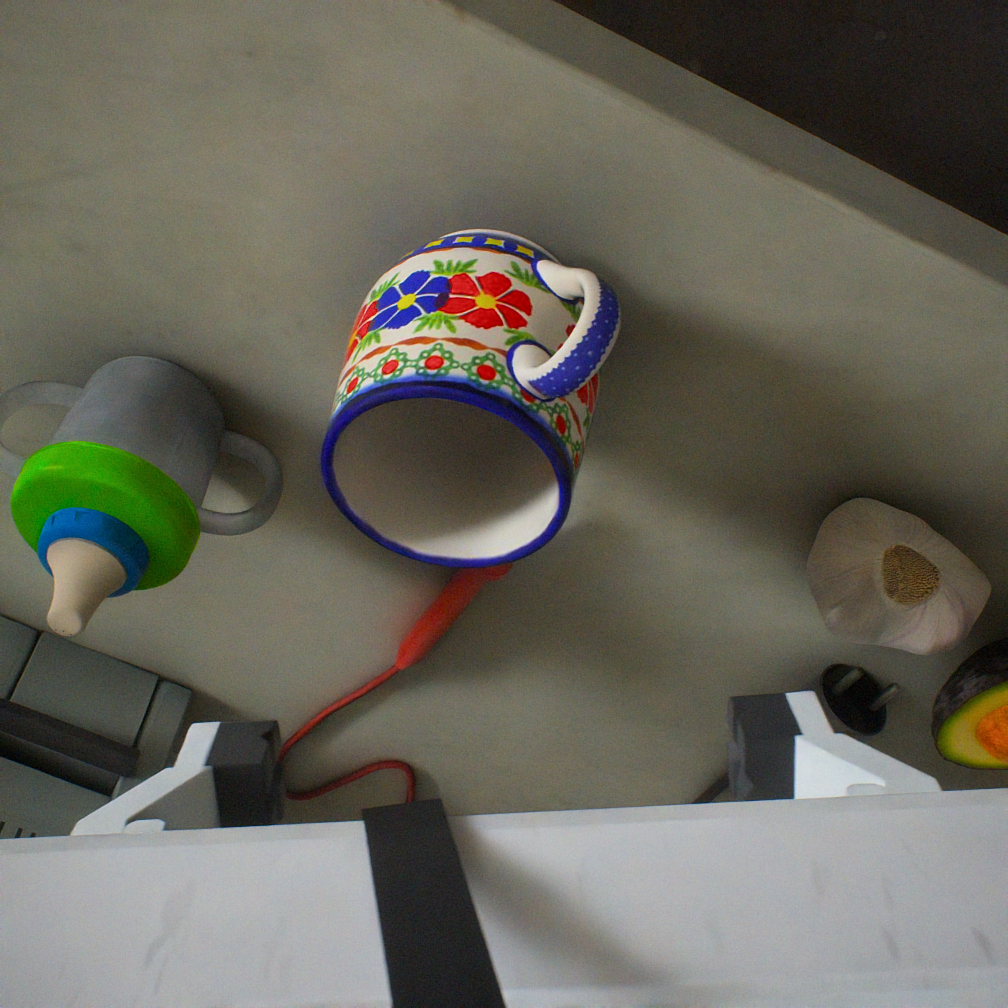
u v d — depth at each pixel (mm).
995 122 1414
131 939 170
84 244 537
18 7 467
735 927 166
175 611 700
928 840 180
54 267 548
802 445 550
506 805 779
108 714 718
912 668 636
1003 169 1450
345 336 549
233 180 504
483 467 522
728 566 607
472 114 468
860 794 205
